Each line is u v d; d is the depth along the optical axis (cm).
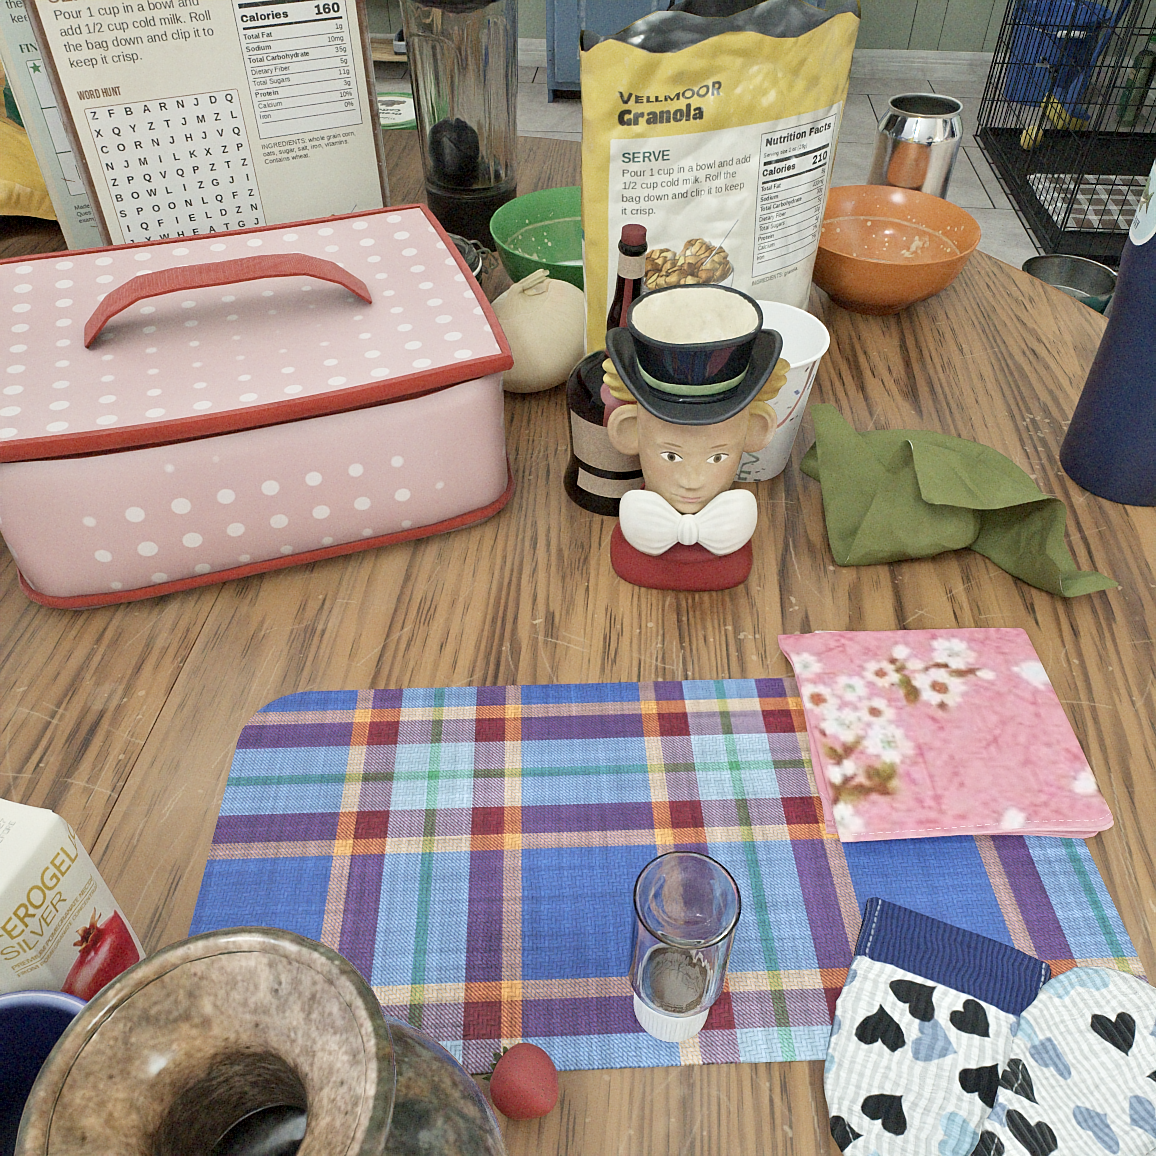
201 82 62.5
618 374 46.9
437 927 40.6
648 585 55.0
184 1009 22.1
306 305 56.9
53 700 49.3
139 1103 21.1
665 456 49.3
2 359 52.0
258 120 65.3
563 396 69.2
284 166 67.8
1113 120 327.3
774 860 42.9
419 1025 37.7
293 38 63.2
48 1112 19.9
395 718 48.4
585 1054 37.0
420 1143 25.4
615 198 55.2
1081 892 41.9
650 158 54.0
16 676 50.4
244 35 62.0
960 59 352.4
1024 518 54.5
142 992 21.8
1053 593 52.6
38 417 47.9
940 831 42.7
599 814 44.5
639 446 51.1
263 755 46.7
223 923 40.6
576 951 39.9
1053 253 250.3
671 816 44.5
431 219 63.5
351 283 56.1
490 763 46.5
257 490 50.9
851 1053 36.6
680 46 55.5
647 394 47.5
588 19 315.2
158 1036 21.7
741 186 56.7
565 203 80.7
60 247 85.5
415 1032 28.9
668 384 46.7
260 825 44.0
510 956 39.7
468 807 44.7
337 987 21.7
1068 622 53.6
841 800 43.9
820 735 46.4
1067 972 38.8
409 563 56.7
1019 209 277.0
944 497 50.6
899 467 53.6
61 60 58.8
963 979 38.6
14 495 47.7
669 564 53.7
